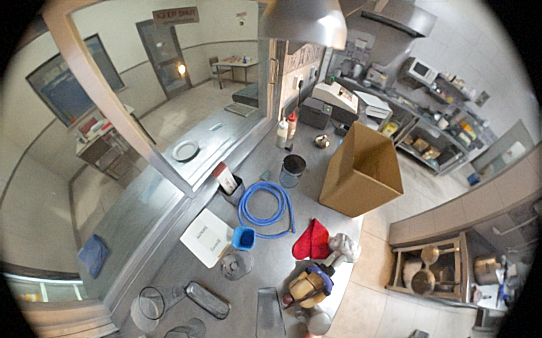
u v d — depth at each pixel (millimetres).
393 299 770
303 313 262
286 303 275
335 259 321
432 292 404
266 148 661
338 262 308
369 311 753
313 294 266
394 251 1022
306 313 250
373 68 1548
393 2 554
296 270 365
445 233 531
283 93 647
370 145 458
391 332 565
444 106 1195
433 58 873
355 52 1623
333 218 464
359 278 958
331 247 364
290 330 256
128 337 160
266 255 392
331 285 262
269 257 388
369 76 1553
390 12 675
